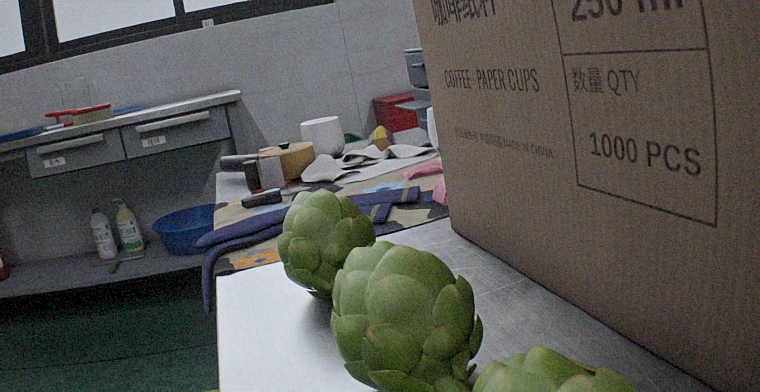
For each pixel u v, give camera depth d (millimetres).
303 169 977
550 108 340
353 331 277
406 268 288
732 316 188
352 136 2400
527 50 353
